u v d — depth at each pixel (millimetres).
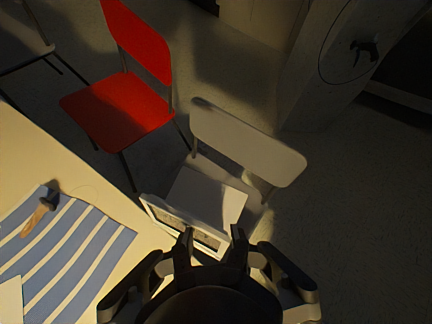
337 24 984
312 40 1205
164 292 138
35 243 521
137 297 146
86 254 510
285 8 1723
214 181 298
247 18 1958
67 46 1917
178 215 213
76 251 513
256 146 653
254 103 1732
